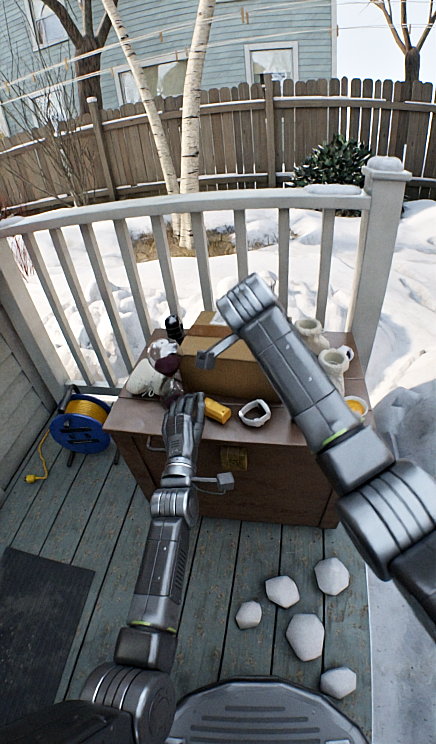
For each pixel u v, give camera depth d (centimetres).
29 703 62.2
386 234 78.3
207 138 383.9
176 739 43.9
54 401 157.1
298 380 34.6
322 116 344.0
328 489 81.9
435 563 20.1
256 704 48.8
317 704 47.4
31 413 140.2
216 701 49.8
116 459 128.3
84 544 102.3
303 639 70.5
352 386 80.0
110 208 85.5
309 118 348.0
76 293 111.1
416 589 19.4
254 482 84.6
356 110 331.0
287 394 34.8
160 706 27.4
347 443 30.5
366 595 81.9
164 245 94.4
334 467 30.0
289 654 72.5
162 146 287.5
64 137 396.8
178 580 42.7
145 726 24.3
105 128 384.8
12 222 93.7
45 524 108.4
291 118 352.0
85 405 121.1
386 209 74.1
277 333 36.7
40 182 448.6
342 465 29.8
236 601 85.6
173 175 304.8
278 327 36.8
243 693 50.7
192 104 229.1
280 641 75.5
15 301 114.4
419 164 355.2
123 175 432.1
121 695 26.5
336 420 31.8
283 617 80.6
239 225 86.9
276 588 83.0
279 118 353.8
